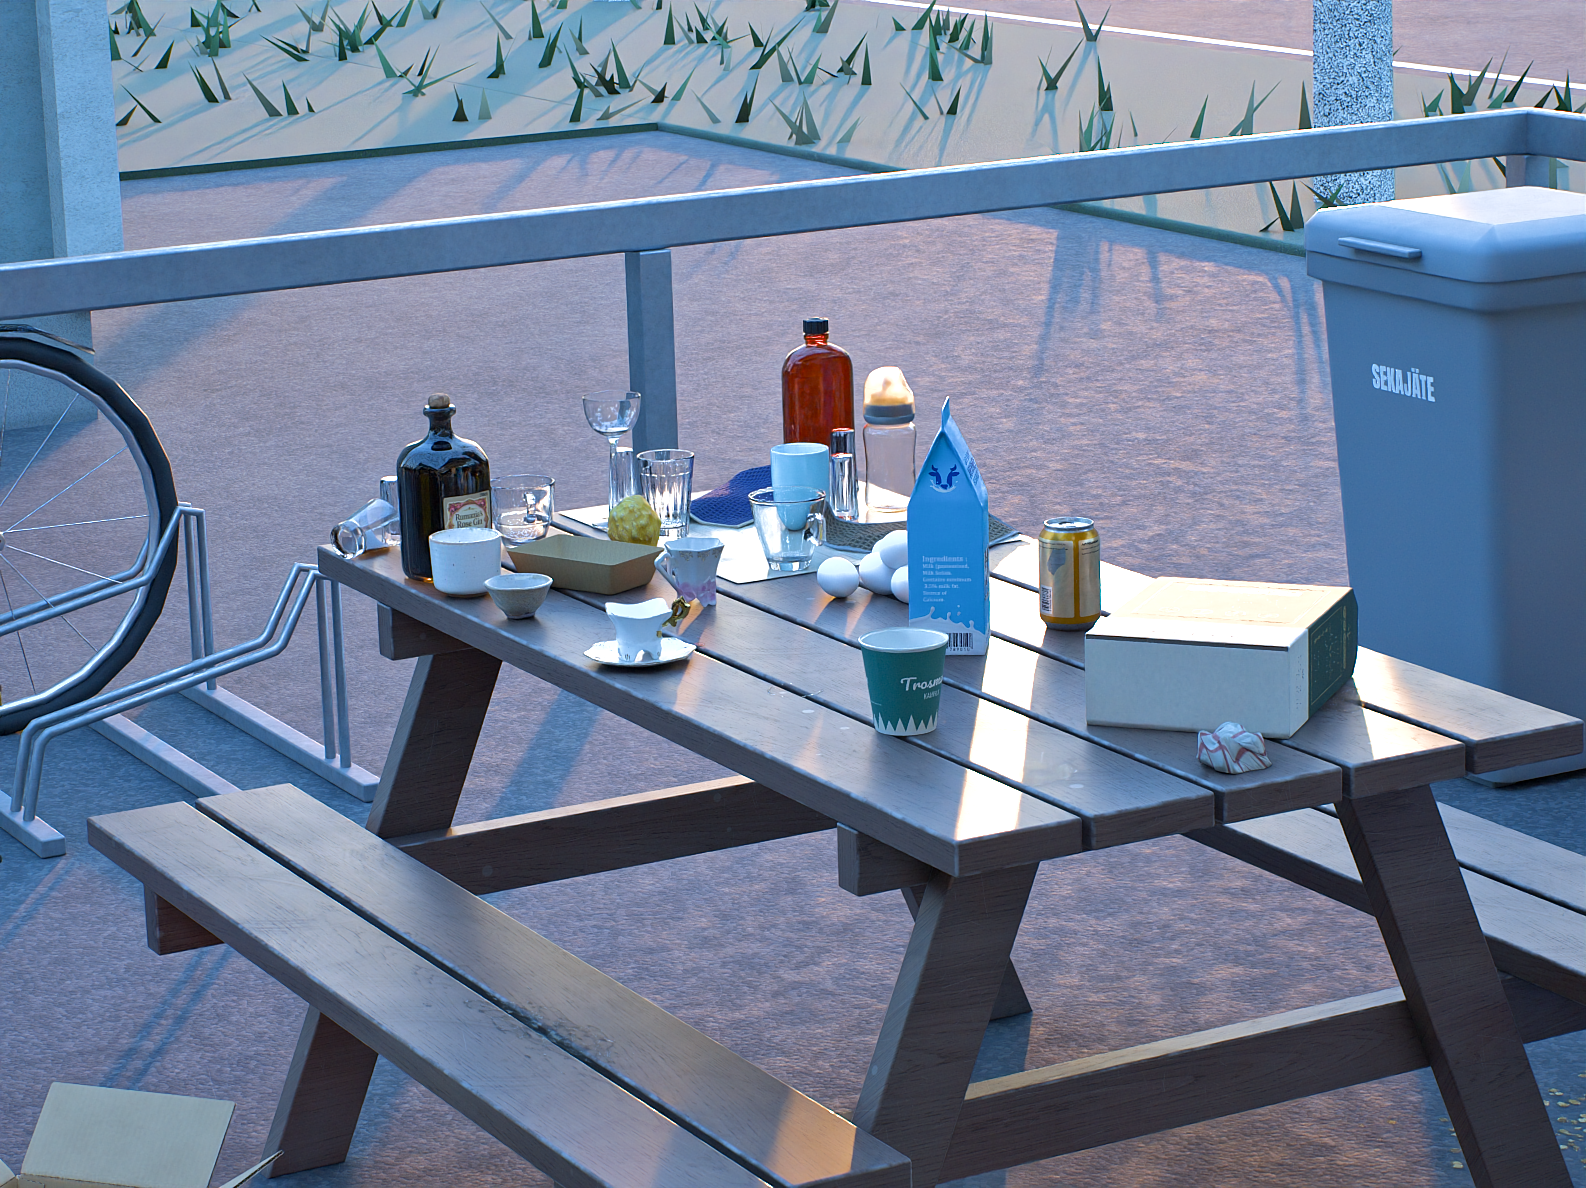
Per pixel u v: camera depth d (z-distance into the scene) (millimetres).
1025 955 5544
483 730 6784
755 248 12070
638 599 4557
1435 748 3856
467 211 13058
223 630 7538
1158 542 8023
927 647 3927
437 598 4592
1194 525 8165
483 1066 3919
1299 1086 4084
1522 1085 4179
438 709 4807
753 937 5657
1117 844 3692
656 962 5563
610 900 5844
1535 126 8843
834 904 5793
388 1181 4797
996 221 12470
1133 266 11506
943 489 4222
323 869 4570
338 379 10108
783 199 8000
